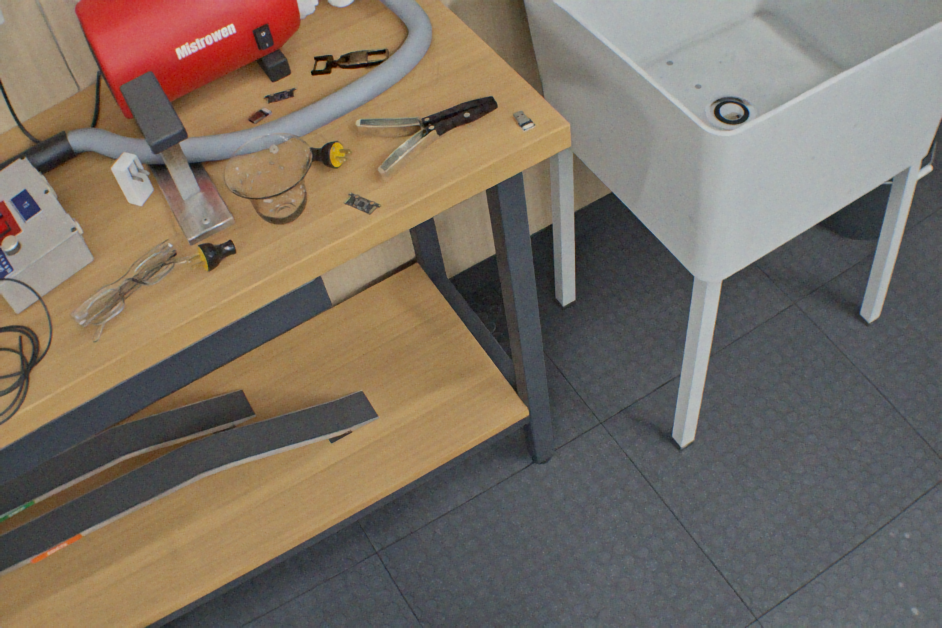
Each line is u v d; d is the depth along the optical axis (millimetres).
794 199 1449
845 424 1914
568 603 1778
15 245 1116
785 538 1793
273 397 1856
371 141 1240
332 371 1874
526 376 1690
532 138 1209
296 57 1360
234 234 1177
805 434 1914
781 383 1989
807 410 1944
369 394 1835
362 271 1993
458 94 1271
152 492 1627
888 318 2044
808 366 2003
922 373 1954
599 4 1637
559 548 1845
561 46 1500
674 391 2012
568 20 1424
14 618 1637
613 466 1931
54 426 1192
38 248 1124
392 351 1885
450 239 2065
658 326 2109
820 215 1541
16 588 1672
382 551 1884
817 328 2054
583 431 1985
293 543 1685
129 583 1660
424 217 1198
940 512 1771
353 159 1225
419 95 1279
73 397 1092
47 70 1339
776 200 1420
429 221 1884
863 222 2113
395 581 1845
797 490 1847
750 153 1283
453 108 1227
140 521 1731
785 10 1801
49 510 1764
